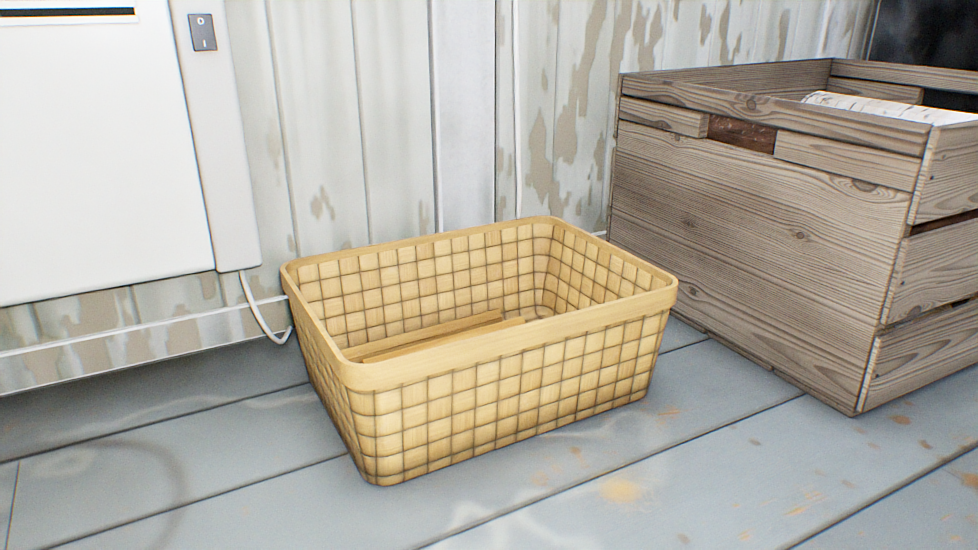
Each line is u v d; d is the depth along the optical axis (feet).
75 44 1.990
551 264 2.944
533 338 1.997
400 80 2.763
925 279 2.158
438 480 2.035
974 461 2.116
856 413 2.331
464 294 2.832
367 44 2.646
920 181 1.960
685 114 2.728
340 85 2.653
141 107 2.131
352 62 2.643
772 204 2.437
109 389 2.490
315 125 2.662
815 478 2.043
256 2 2.404
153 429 2.268
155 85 2.128
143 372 2.599
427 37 2.753
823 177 2.235
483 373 1.973
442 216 3.076
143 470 2.077
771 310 2.535
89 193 2.147
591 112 3.285
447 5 2.732
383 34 2.663
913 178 1.976
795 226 2.369
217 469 2.081
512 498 1.964
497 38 2.914
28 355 2.446
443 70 2.824
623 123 3.079
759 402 2.414
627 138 3.075
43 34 1.945
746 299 2.634
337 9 2.545
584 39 3.117
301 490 1.995
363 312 2.631
